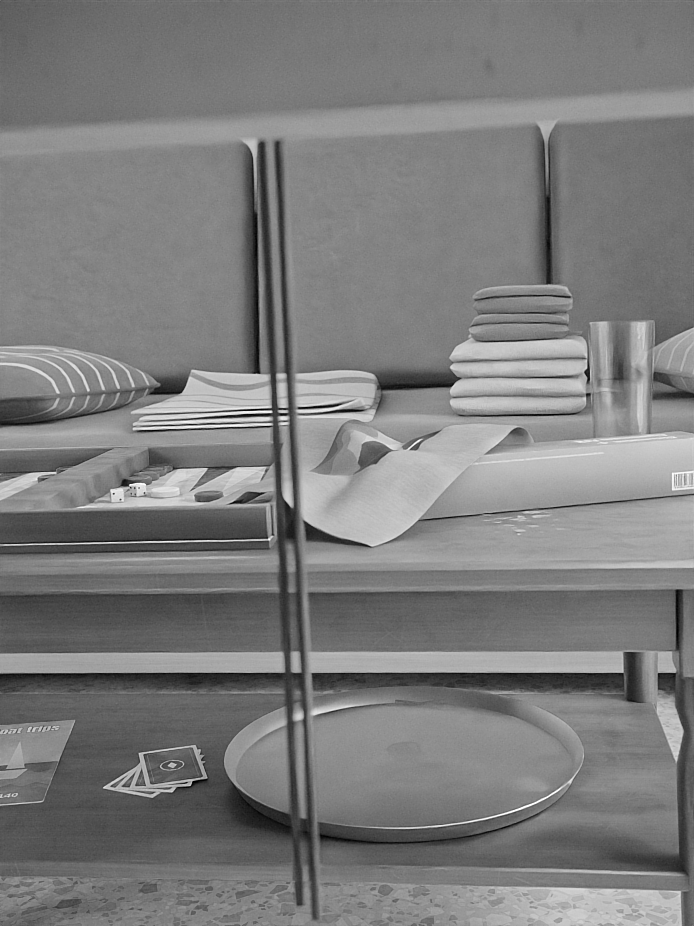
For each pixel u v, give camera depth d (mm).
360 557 875
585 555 853
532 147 2358
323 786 1085
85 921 1179
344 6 371
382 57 372
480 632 897
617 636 885
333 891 1216
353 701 1291
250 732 1199
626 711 1251
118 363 2165
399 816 1017
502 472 1019
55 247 2465
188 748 1192
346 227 2388
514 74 368
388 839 972
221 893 1221
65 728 1266
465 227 2362
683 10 360
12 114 388
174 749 1191
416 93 372
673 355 1954
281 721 1242
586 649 889
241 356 2416
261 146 494
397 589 855
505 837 977
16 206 2477
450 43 369
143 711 1311
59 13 381
